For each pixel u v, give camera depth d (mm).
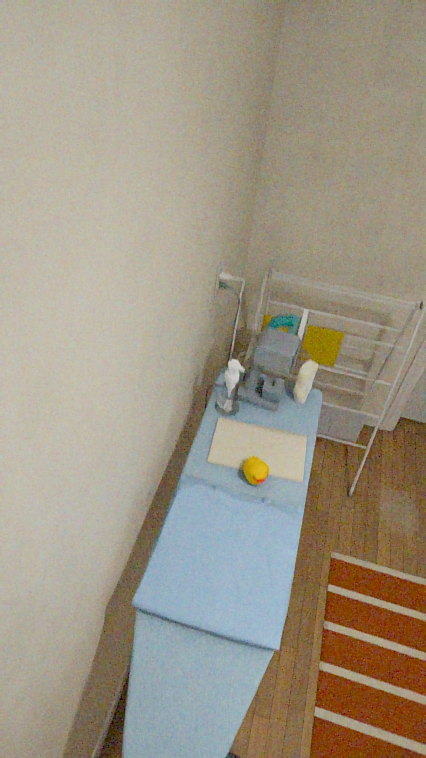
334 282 2286
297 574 2198
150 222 892
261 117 1755
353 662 1978
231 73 1196
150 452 1354
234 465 1509
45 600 854
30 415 632
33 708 940
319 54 1732
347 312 2374
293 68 1777
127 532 1325
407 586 2203
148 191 844
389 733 1833
